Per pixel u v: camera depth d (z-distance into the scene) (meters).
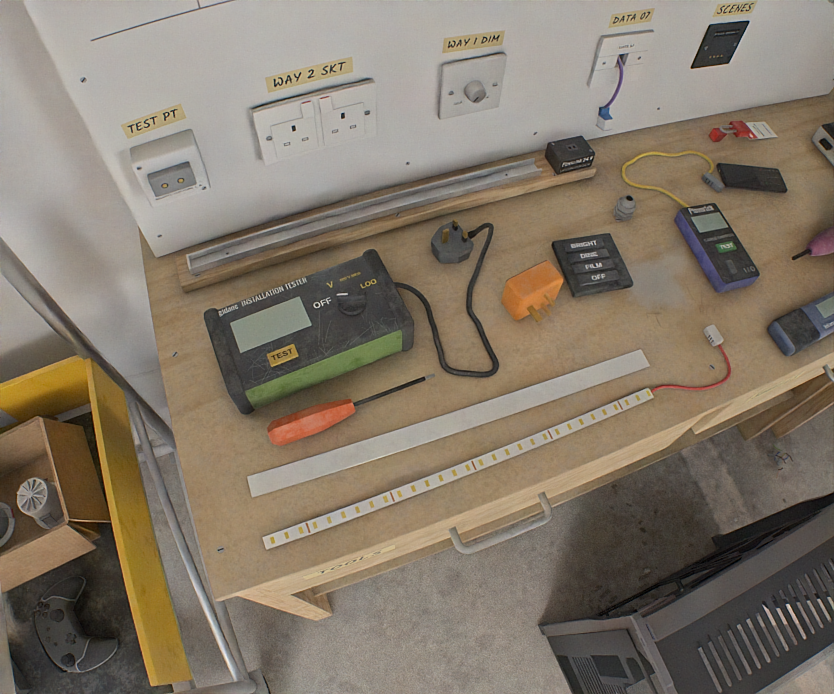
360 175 0.804
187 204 0.727
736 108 0.960
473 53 0.684
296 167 0.747
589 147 0.832
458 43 0.663
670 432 0.731
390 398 0.699
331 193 0.814
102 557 0.935
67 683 0.837
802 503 1.098
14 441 0.930
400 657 1.327
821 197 0.876
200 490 0.643
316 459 0.661
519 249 0.802
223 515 0.631
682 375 0.720
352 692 1.286
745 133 0.910
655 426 0.689
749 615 0.824
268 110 0.636
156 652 0.764
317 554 0.616
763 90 0.938
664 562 1.434
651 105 0.881
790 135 0.944
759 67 0.878
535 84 0.764
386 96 0.698
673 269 0.794
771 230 0.837
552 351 0.732
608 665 1.281
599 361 0.727
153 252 0.775
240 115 0.643
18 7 0.544
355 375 0.712
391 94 0.698
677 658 0.798
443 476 0.654
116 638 0.856
